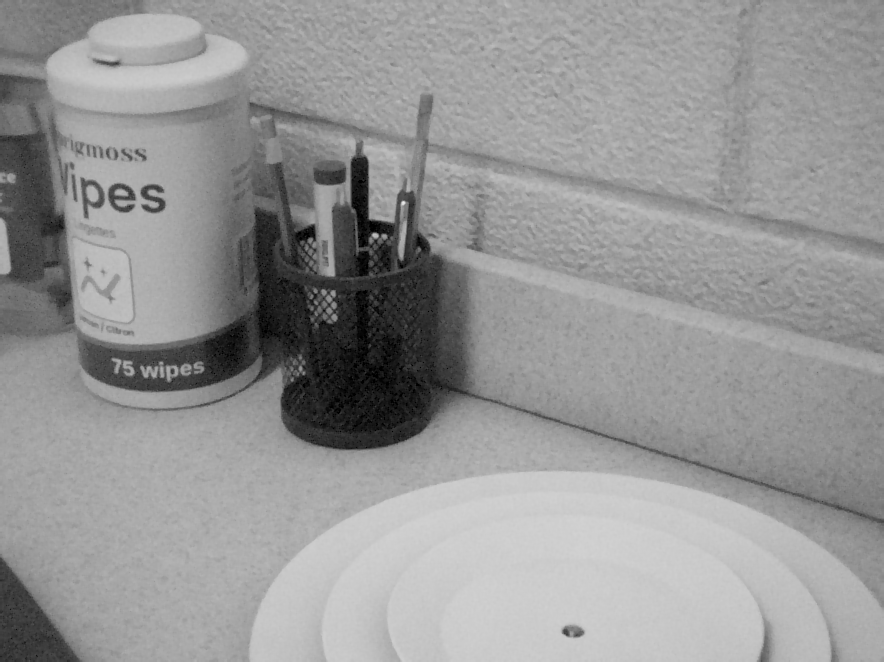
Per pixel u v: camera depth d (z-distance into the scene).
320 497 0.841
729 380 0.838
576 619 0.715
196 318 0.905
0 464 0.871
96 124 0.858
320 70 0.966
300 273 0.849
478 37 0.896
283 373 0.895
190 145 0.865
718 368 0.839
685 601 0.727
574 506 0.793
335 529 0.782
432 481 0.855
